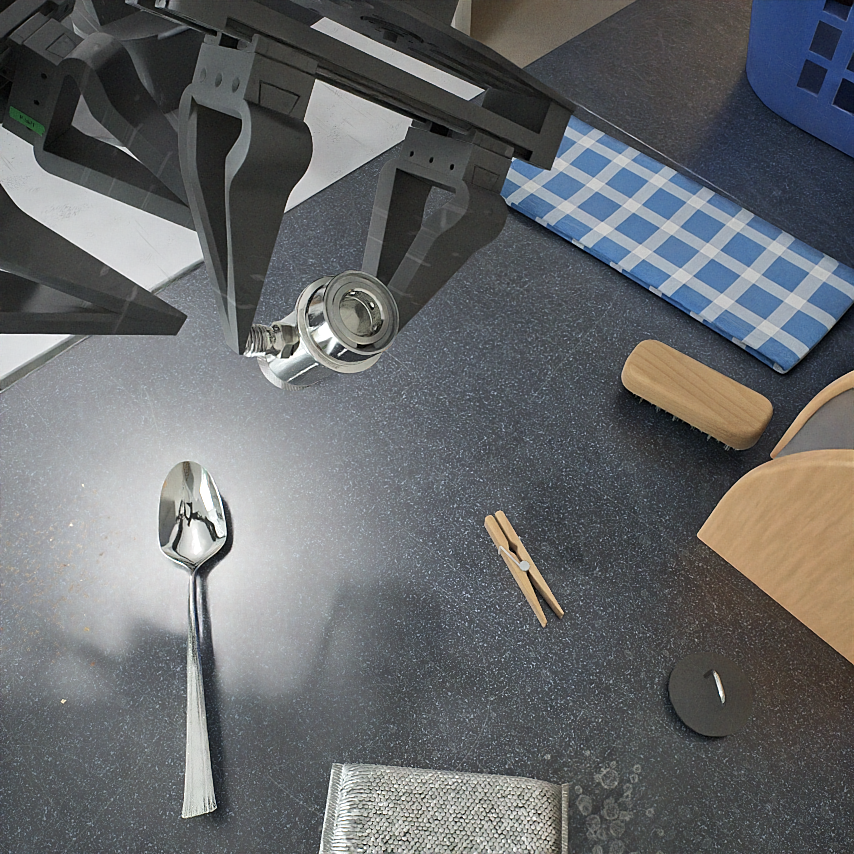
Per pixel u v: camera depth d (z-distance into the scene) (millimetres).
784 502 387
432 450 502
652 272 567
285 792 396
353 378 533
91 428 514
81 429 514
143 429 513
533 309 564
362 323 267
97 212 656
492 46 2279
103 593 453
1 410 522
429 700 420
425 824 368
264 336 261
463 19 2107
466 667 429
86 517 479
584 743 407
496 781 379
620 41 741
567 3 2401
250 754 406
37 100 257
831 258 574
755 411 475
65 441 509
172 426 514
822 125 648
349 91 253
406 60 765
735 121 676
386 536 471
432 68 758
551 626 440
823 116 641
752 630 437
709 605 446
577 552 464
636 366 493
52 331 238
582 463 496
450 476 492
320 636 439
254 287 238
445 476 492
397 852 362
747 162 647
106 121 256
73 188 673
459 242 270
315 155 690
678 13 767
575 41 741
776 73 650
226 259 245
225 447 505
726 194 626
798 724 410
